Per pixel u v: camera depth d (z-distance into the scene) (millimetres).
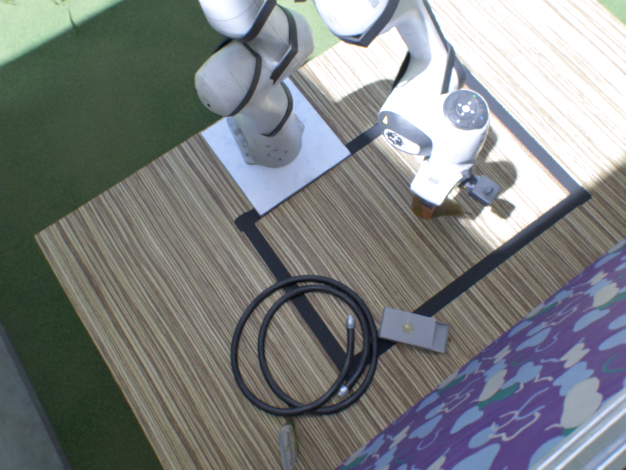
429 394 984
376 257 1088
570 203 1112
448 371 1011
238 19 685
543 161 1145
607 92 1194
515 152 1154
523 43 1243
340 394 985
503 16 1269
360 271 1079
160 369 1029
